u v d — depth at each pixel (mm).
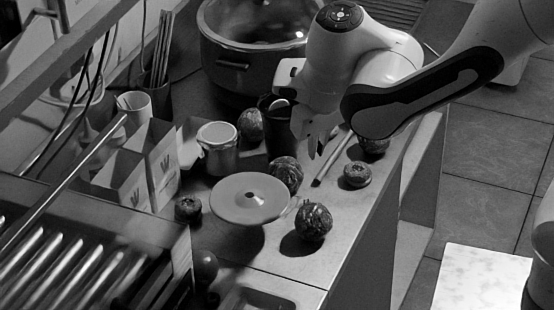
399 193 2182
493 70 1319
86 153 1399
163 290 1531
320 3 2075
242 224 1726
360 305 2080
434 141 2707
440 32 2335
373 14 2361
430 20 2377
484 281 1820
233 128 1897
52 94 1863
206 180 1926
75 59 1243
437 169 2763
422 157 2518
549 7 1259
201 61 2091
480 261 1860
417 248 2842
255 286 1676
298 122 1594
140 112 1945
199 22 2022
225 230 1816
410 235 2884
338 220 1834
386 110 1394
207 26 2008
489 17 1307
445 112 2634
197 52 2279
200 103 2124
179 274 1583
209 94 2150
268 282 1713
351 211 1853
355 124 1424
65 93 1904
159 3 2176
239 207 1767
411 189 2846
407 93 1368
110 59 2034
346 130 2045
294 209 1858
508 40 1304
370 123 1411
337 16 1440
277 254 1766
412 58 1458
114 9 1303
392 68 1429
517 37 1300
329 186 1909
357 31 1429
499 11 1299
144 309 1488
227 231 1814
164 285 1539
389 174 1938
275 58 1962
